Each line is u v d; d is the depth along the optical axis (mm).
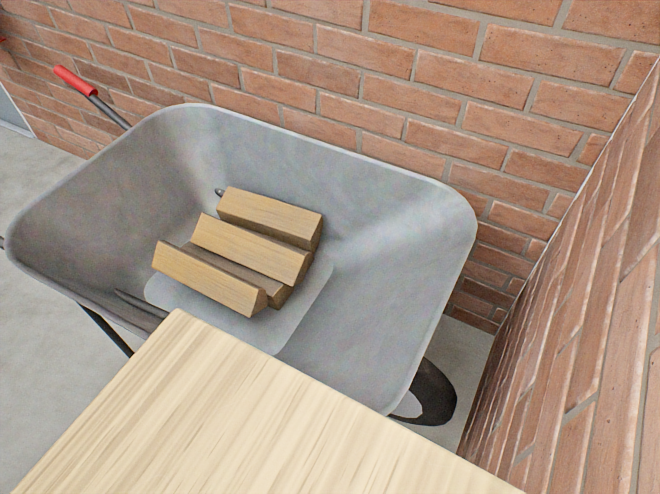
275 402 184
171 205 1204
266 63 1078
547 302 737
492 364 1158
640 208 456
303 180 1146
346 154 1067
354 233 1137
